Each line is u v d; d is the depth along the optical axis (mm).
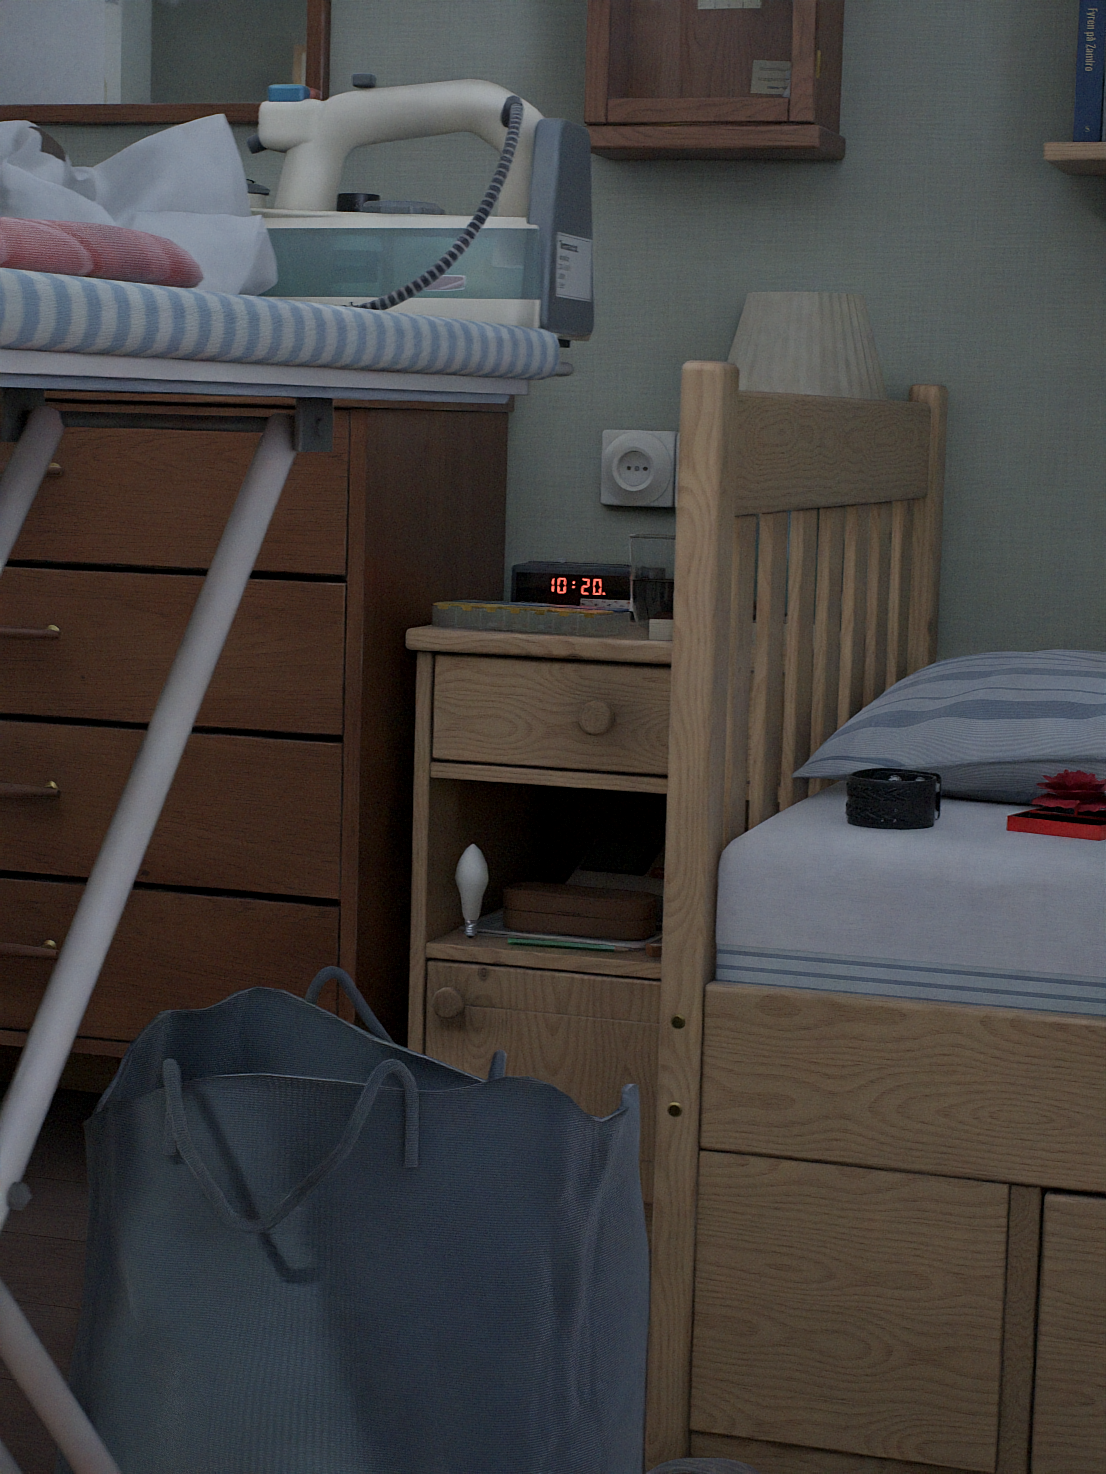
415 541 2938
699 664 2172
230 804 2880
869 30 3040
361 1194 1649
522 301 1500
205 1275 1681
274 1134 1658
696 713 2177
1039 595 3041
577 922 2894
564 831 3216
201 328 1050
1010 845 2165
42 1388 1291
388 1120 1643
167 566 2877
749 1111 2201
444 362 1298
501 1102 1634
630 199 3141
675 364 3144
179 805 2898
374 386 1248
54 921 2957
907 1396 2185
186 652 1320
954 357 3045
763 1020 2190
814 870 2191
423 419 2938
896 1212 2174
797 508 2444
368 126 1560
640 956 2841
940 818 2298
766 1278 2212
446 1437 1637
